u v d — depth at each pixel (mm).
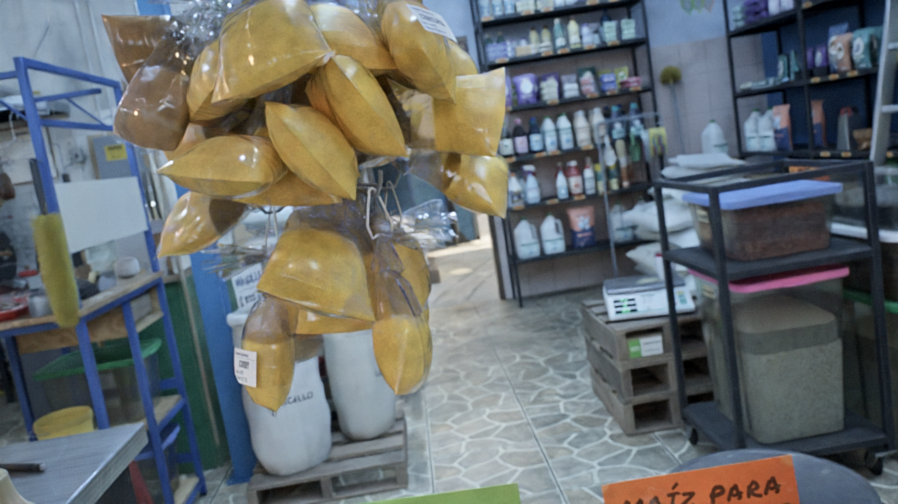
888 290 2258
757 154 4989
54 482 821
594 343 3172
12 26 5152
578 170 5204
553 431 3019
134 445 943
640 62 5449
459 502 787
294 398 2694
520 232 5238
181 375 2876
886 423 2215
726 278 2125
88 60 5185
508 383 3691
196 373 3133
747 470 765
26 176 5267
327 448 2805
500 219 5534
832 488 1066
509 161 5121
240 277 2732
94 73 5224
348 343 2895
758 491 765
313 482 2898
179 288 3085
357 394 2914
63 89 5225
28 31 5162
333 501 2703
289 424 2691
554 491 2519
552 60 5412
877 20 4162
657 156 5261
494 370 3933
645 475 2529
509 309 5257
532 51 5066
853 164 2106
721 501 768
